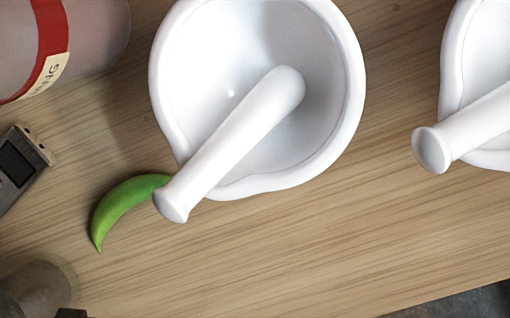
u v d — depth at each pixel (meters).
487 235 0.377
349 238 0.396
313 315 0.412
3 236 0.454
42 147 0.429
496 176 0.369
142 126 0.414
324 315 0.410
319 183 0.394
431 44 0.363
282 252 0.408
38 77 0.325
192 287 0.428
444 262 0.386
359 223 0.393
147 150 0.416
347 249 0.398
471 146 0.303
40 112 0.429
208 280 0.424
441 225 0.382
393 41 0.368
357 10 0.369
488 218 0.375
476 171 0.371
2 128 0.438
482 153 0.317
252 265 0.415
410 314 1.306
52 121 0.428
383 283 0.397
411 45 0.366
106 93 0.415
